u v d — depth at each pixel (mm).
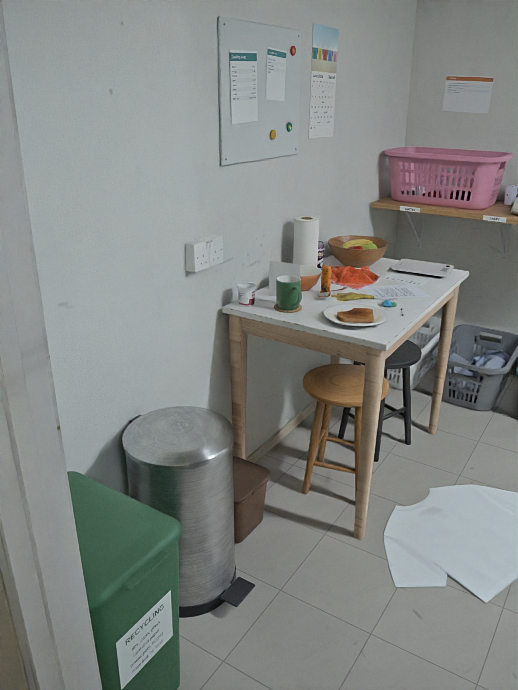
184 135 1657
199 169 1745
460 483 2300
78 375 1516
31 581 812
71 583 883
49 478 801
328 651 1600
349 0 2285
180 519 1567
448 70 2881
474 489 2254
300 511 2147
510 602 1752
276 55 1928
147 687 1356
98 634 1152
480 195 2653
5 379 693
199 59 1639
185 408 1727
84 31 1301
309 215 2388
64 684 900
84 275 1460
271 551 1958
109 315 1563
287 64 1998
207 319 1945
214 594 1716
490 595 1770
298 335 1873
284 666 1556
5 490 742
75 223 1401
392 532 2036
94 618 1130
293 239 2319
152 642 1325
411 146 3041
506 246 2999
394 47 2743
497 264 3060
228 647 1611
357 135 2607
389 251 3272
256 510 2023
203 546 1625
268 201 2104
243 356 2046
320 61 2193
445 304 2399
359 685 1504
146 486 1549
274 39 1902
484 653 1589
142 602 1250
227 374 2123
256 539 2011
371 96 2644
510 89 2759
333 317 1836
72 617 901
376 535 2029
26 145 1244
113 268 1539
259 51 1849
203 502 1569
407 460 2447
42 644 857
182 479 1519
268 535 2029
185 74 1605
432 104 2976
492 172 2602
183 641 1628
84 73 1327
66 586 875
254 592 1794
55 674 895
